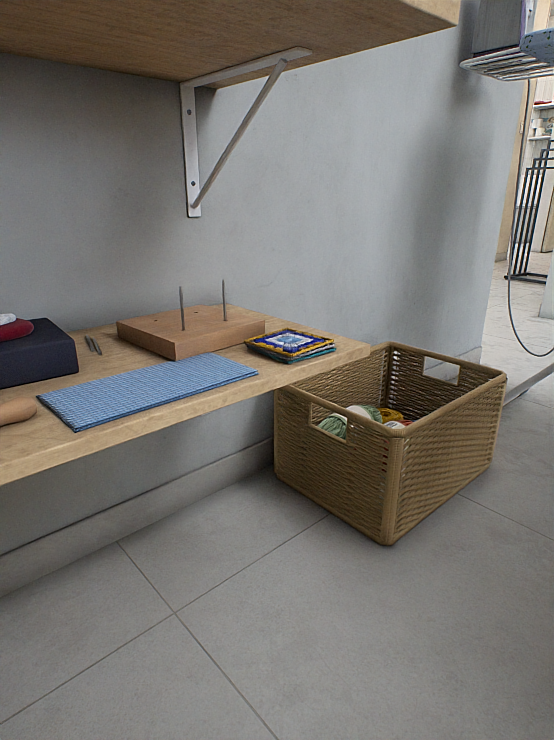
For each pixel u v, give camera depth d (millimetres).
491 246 1549
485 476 1045
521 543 846
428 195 1230
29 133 600
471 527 886
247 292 910
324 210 990
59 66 603
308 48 540
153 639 663
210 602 723
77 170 650
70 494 773
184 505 938
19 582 747
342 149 978
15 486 709
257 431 1033
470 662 632
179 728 554
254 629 679
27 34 493
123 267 731
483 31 1106
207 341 598
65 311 690
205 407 478
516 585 756
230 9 424
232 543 845
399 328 1308
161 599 728
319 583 759
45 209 636
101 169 670
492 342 1975
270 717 565
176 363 560
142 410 445
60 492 760
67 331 699
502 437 1211
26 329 530
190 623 688
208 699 585
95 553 821
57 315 683
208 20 452
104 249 703
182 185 760
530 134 5691
